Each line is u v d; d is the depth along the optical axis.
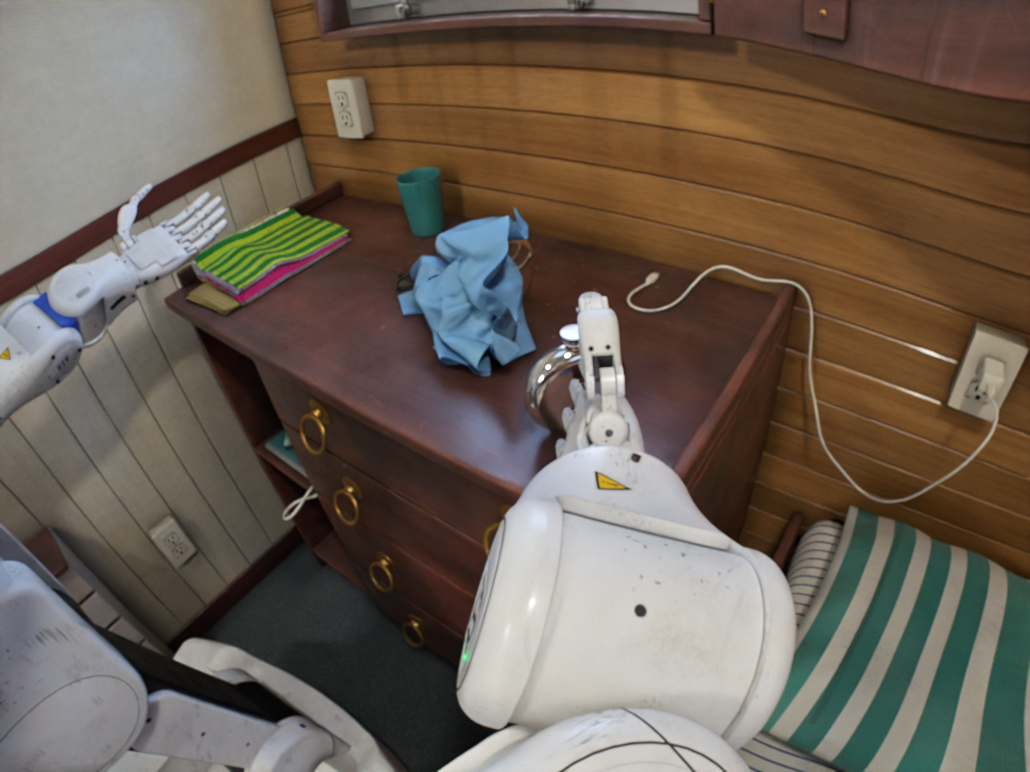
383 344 0.762
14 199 0.748
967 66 0.342
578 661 0.153
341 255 0.977
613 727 0.131
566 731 0.131
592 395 0.280
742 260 0.765
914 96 0.501
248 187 1.131
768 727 0.565
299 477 1.140
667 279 0.812
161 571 1.205
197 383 1.177
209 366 1.191
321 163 1.199
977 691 0.505
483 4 0.745
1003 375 0.540
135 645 0.605
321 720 0.872
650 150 0.754
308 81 1.069
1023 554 0.690
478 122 0.896
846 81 0.541
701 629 0.159
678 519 0.211
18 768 0.386
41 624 0.380
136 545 1.133
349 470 0.840
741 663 0.156
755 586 0.173
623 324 0.741
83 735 0.426
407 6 0.789
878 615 0.603
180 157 0.979
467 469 0.589
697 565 0.176
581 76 0.745
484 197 0.985
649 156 0.760
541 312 0.779
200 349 1.160
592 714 0.137
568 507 0.206
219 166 1.052
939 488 0.739
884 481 0.802
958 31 0.337
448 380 0.692
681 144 0.721
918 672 0.535
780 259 0.728
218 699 0.640
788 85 0.588
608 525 0.191
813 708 0.552
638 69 0.691
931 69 0.365
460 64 0.848
